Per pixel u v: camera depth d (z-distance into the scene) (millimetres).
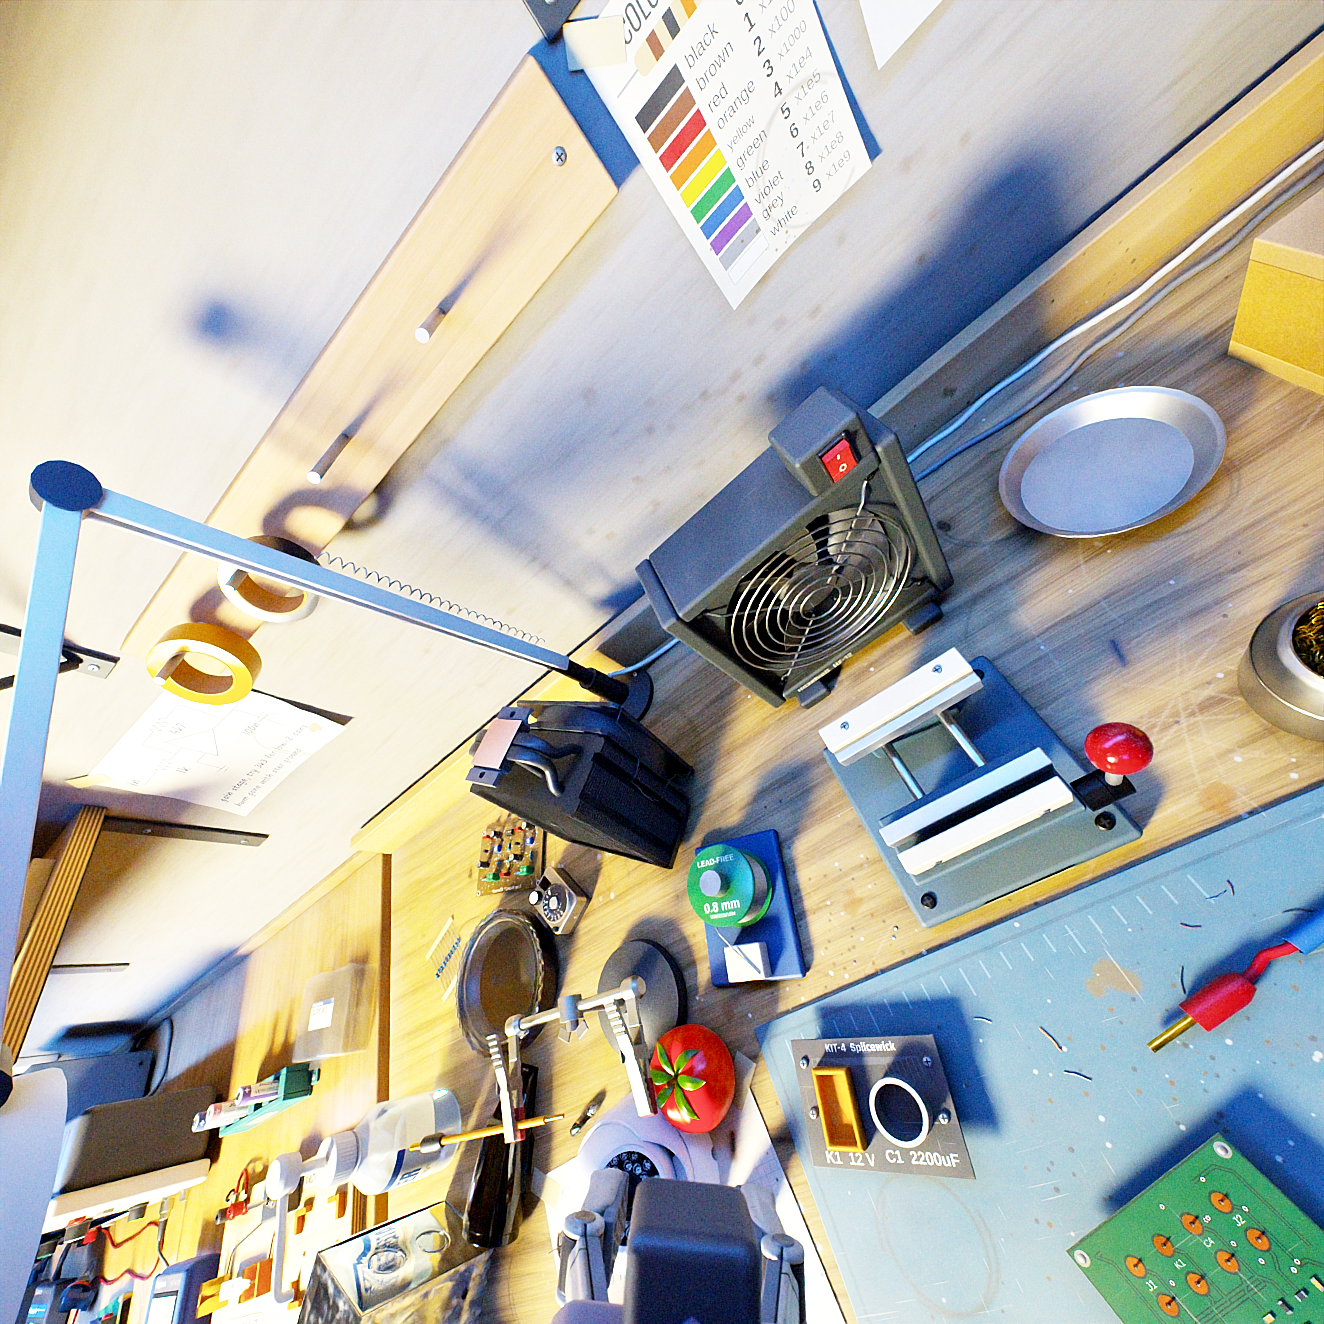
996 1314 251
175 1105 696
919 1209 279
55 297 258
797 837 390
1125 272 380
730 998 378
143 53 214
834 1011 334
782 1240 150
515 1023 375
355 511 378
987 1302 254
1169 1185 226
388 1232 415
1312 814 246
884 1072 298
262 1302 537
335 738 549
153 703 450
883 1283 277
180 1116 695
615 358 351
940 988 306
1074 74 307
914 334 399
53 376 279
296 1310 506
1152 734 292
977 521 392
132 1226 773
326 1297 365
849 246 341
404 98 242
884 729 314
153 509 261
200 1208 684
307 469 331
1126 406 346
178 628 357
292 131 240
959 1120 282
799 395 409
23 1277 192
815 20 260
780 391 402
